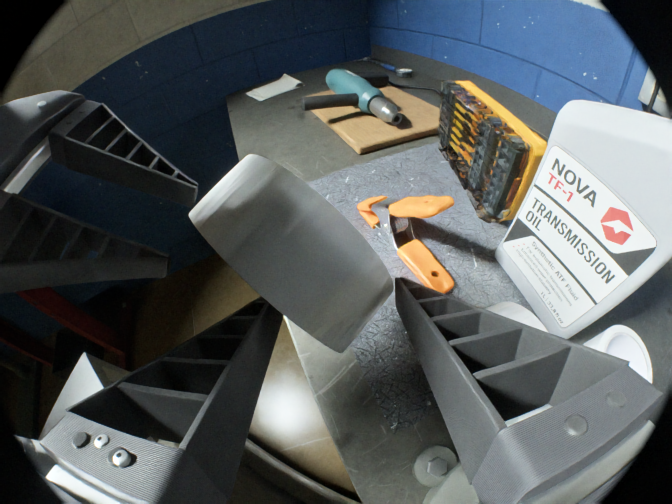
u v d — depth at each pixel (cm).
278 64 88.9
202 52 72.7
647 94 15.8
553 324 19.9
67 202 83.0
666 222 7.0
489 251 28.8
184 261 145.2
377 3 72.9
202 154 105.0
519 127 22.7
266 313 9.3
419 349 7.8
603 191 11.7
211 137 101.1
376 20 80.3
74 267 6.6
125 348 112.0
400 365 22.6
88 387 39.7
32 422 74.9
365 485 16.4
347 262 9.0
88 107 9.1
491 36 43.8
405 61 80.0
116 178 10.3
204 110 90.8
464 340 5.7
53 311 69.8
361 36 90.0
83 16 37.6
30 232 5.9
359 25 85.6
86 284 119.0
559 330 19.1
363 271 9.4
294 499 59.0
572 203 14.9
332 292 9.0
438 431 18.4
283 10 71.7
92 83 58.1
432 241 30.9
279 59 87.4
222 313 125.8
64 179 75.5
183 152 99.9
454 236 30.9
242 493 55.6
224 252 8.2
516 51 40.3
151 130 85.5
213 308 128.2
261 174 9.2
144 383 5.4
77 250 7.1
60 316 73.2
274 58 86.3
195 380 6.1
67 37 39.2
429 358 6.8
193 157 103.9
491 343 5.7
